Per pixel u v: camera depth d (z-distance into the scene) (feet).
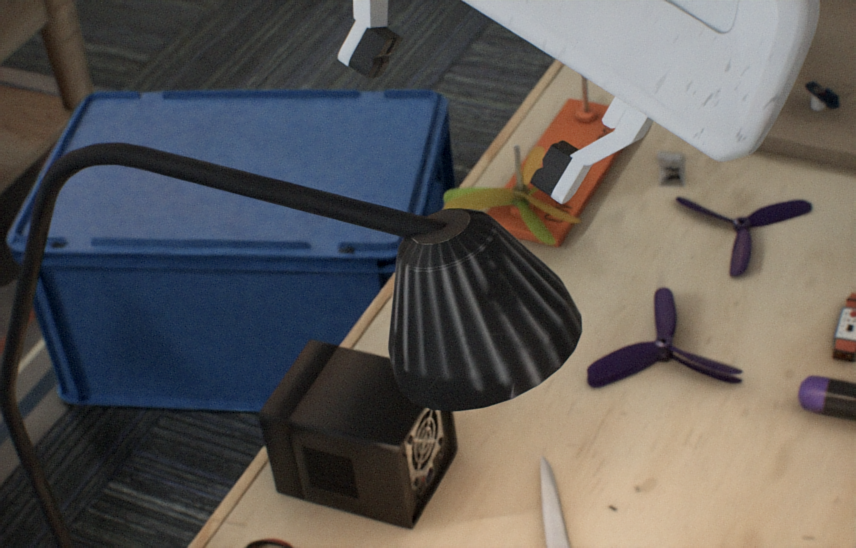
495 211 4.338
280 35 10.711
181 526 7.418
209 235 7.369
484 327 2.018
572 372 3.880
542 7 1.877
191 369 7.855
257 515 3.620
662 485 3.571
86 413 8.067
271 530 3.581
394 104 8.048
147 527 7.431
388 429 3.420
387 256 7.134
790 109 4.527
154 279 7.499
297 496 3.631
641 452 3.655
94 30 11.038
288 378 3.572
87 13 11.237
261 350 7.699
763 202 4.310
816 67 4.680
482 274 2.014
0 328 8.639
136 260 7.421
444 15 10.700
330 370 3.579
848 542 3.386
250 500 3.658
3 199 9.572
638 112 1.889
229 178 2.162
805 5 1.764
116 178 7.791
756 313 3.975
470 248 2.015
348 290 7.368
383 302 4.147
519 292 2.035
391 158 7.695
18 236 7.443
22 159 9.116
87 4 11.340
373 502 3.525
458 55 10.298
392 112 7.995
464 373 2.031
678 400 3.771
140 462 7.765
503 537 3.502
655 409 3.756
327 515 3.601
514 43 10.346
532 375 2.041
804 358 3.835
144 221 7.500
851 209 4.252
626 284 4.107
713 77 1.828
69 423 8.022
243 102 8.196
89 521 7.492
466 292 2.012
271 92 8.192
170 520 7.453
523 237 4.275
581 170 1.933
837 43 4.770
